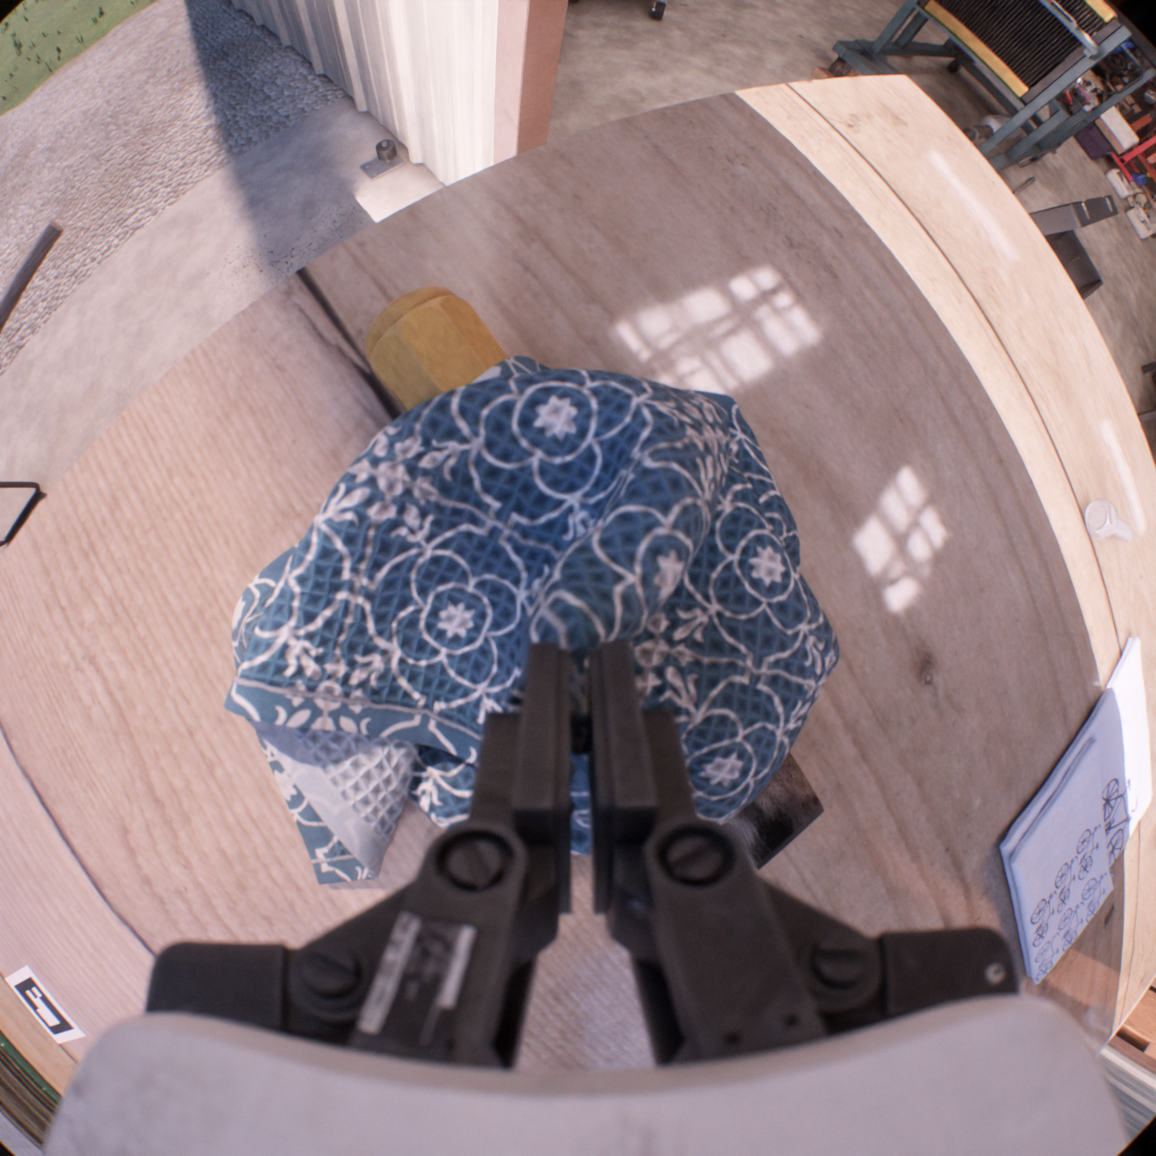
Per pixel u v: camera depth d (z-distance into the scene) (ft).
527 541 0.502
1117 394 0.807
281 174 3.285
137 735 0.562
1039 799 0.702
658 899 0.168
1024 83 2.214
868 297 0.701
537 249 0.640
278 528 0.596
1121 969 0.843
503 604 0.526
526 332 0.636
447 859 0.192
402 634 0.516
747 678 0.506
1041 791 0.712
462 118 2.432
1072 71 1.600
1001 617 0.717
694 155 0.674
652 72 3.701
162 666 0.571
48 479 3.009
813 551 0.673
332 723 0.480
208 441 0.585
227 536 0.587
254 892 0.576
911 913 0.690
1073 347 0.782
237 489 0.590
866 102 0.736
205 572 0.583
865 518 0.684
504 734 0.277
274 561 0.585
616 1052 0.626
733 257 0.673
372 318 0.614
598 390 0.469
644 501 0.405
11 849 0.510
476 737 0.551
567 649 0.312
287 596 0.451
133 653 0.566
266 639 0.449
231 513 0.588
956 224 0.744
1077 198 4.696
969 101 4.409
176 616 0.576
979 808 0.708
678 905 0.165
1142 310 4.801
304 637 0.458
